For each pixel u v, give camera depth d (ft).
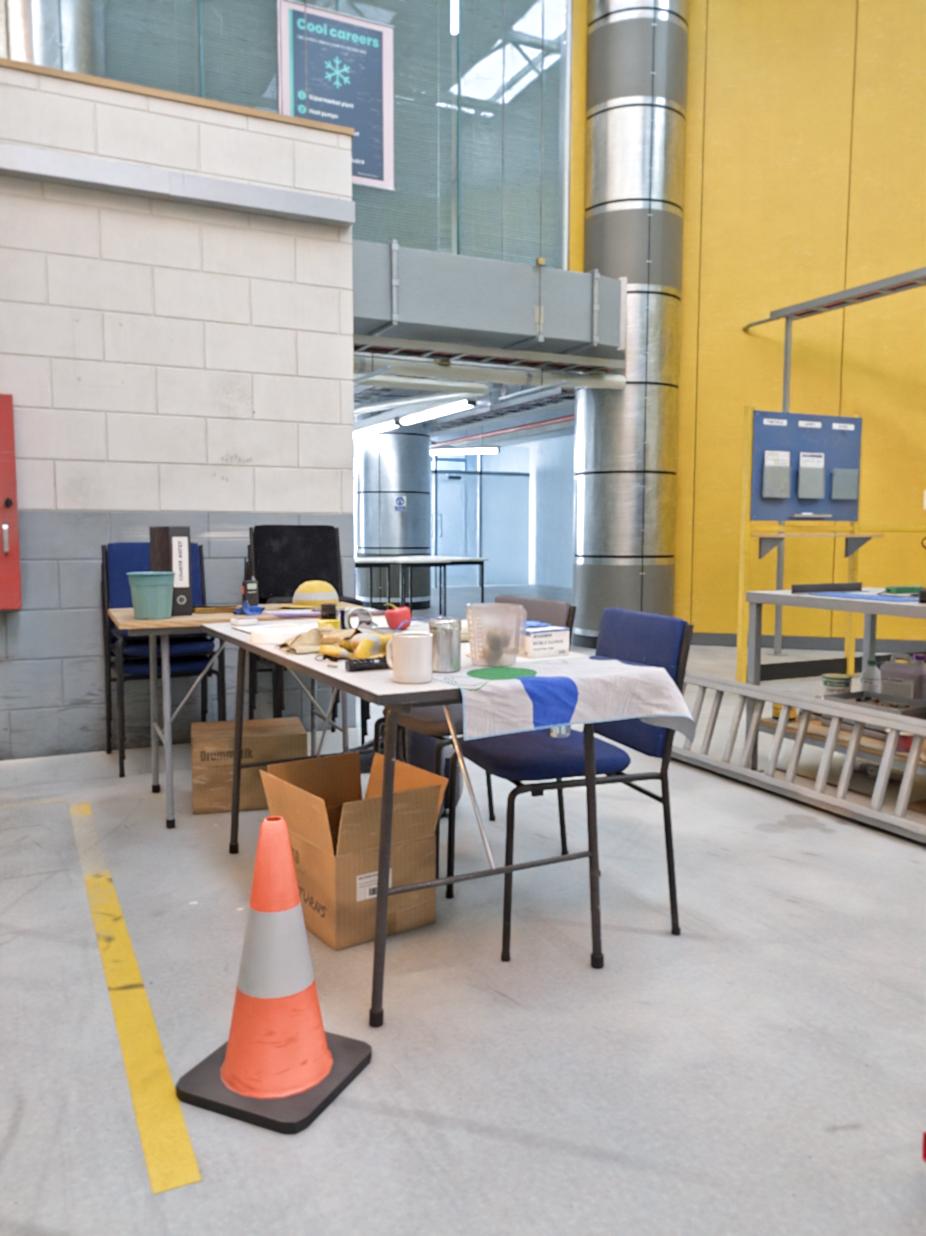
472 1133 5.313
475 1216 4.675
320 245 15.298
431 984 7.046
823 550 26.780
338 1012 6.637
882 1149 5.197
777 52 26.110
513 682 6.171
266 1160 5.086
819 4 25.671
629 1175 4.974
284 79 22.740
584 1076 5.867
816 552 26.846
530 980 7.112
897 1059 6.077
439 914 8.330
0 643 13.744
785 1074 5.901
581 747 7.978
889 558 26.232
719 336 27.228
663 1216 4.681
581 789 12.378
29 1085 5.775
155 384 14.386
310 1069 5.660
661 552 26.863
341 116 23.406
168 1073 5.892
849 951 7.629
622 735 8.286
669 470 26.837
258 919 5.628
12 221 13.374
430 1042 6.250
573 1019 6.548
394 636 6.136
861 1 25.335
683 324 27.534
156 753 12.127
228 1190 4.858
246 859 9.719
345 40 23.297
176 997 6.851
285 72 22.737
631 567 26.628
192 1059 6.051
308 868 7.904
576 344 23.483
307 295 15.273
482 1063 6.006
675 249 26.311
